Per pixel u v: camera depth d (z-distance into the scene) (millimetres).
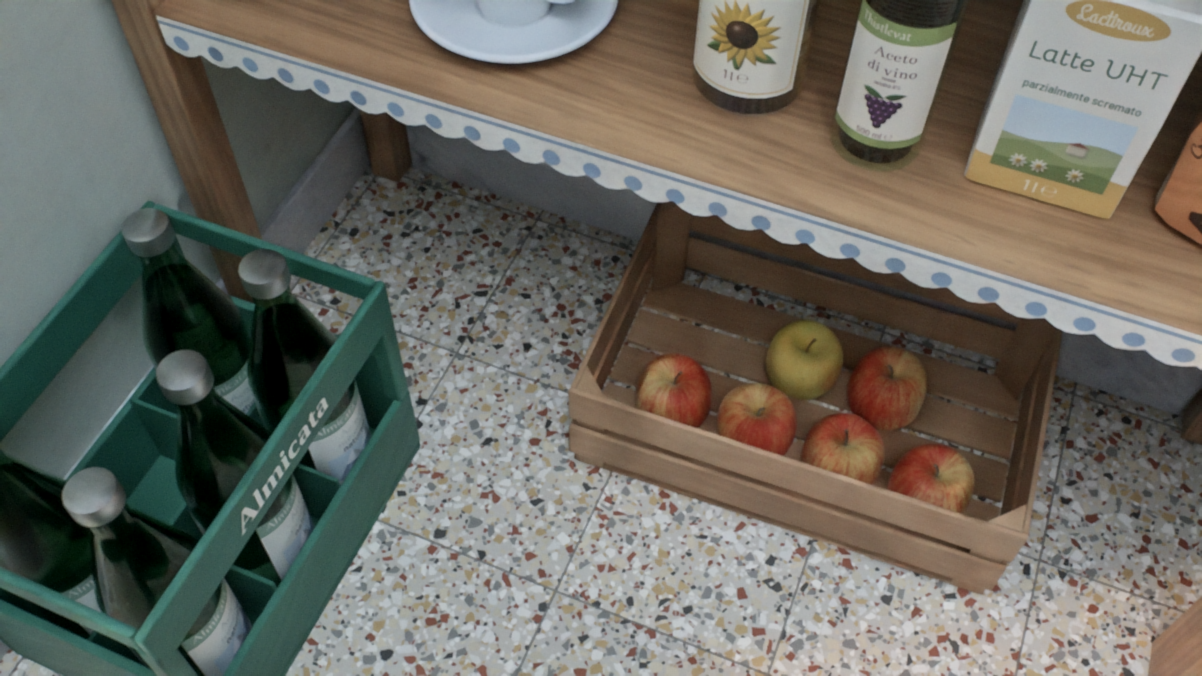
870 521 999
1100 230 722
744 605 1027
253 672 914
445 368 1173
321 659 991
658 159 752
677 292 1230
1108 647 1009
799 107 784
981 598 1034
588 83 795
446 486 1093
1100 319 698
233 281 1094
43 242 883
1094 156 691
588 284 1240
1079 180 709
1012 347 1129
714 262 1199
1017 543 935
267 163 1149
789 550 1059
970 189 741
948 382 1167
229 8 836
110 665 842
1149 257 710
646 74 801
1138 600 1035
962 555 981
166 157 993
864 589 1038
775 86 754
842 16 842
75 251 921
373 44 815
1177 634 954
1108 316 693
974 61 816
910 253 718
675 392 1076
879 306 1160
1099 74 648
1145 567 1055
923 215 727
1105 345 1118
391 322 949
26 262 873
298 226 1229
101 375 1006
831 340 1115
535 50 786
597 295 1232
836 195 736
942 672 993
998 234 719
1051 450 1127
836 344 1116
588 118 774
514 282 1240
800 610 1025
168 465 1087
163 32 844
